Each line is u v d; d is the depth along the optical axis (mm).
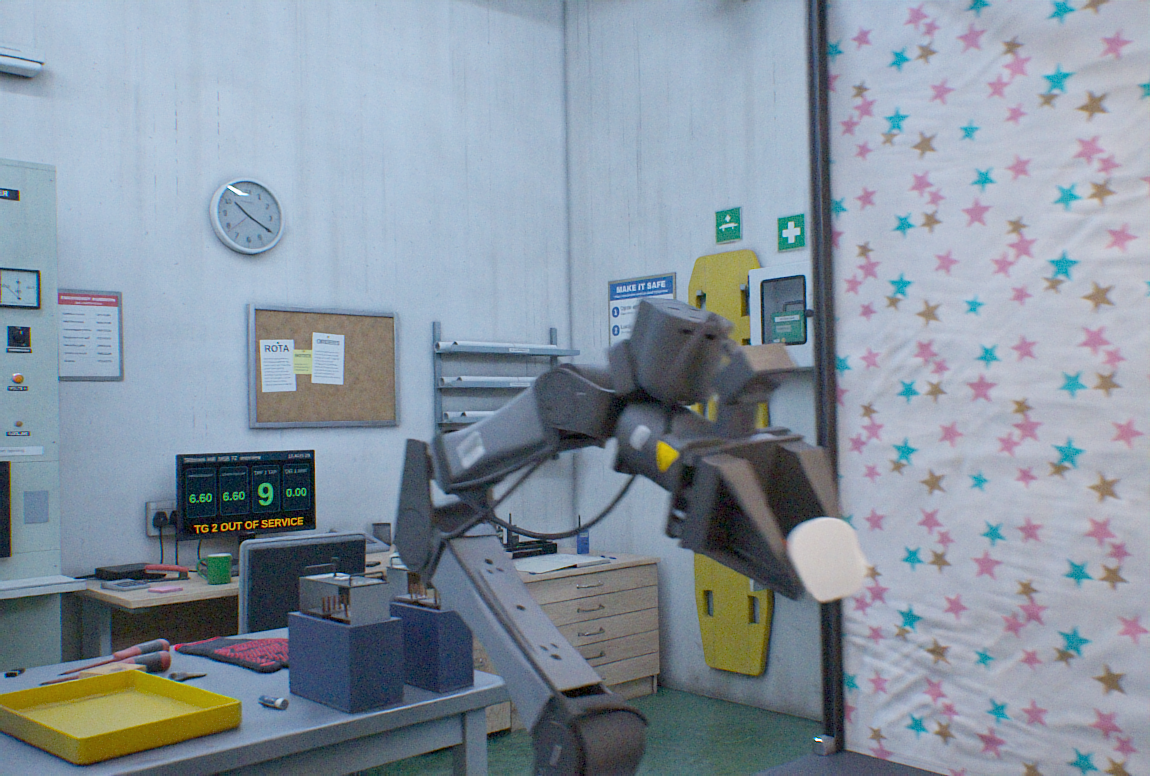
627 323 5259
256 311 4378
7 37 3790
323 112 4631
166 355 4139
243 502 4156
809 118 1306
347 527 4651
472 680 1663
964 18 1174
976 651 1165
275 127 4477
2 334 3343
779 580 702
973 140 1167
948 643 1190
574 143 5545
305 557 3522
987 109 1154
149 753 1353
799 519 753
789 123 4566
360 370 4699
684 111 4996
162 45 4164
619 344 830
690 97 4969
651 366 797
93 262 3966
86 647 3737
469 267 5138
